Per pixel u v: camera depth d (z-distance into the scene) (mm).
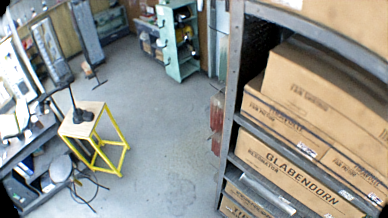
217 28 2932
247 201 1131
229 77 622
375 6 205
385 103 324
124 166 2328
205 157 2417
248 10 432
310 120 483
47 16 2611
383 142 299
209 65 3401
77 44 4556
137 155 2455
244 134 787
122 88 3486
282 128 582
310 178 599
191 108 3048
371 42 252
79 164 2208
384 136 293
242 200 1187
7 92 3091
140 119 2919
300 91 468
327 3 292
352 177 417
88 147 2530
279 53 479
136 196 2028
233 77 608
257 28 621
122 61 4199
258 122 661
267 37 712
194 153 2467
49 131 1572
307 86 442
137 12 4375
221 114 892
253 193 1018
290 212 832
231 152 952
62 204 1811
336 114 403
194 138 2639
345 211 501
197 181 2178
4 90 2959
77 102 1904
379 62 237
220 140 1106
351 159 402
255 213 1147
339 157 439
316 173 519
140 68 3929
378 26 221
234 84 622
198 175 2236
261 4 401
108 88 3513
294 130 545
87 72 3439
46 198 1785
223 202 1536
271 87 543
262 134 647
